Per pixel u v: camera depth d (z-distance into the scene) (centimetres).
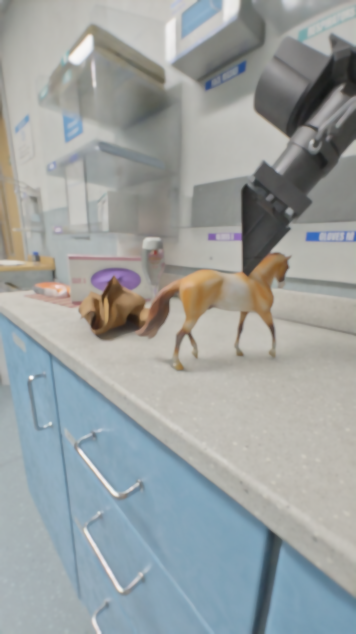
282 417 25.6
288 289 62.1
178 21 58.4
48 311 63.3
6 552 94.0
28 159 163.1
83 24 99.4
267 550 21.1
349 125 27.1
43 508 88.8
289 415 26.0
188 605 30.9
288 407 27.3
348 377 34.4
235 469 19.5
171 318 60.6
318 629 18.5
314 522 15.8
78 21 101.3
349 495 17.5
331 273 53.9
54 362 50.6
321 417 25.8
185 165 75.6
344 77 29.3
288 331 53.7
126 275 73.2
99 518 47.0
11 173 225.3
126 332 49.6
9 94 166.0
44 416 64.4
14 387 86.6
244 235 32.7
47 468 72.9
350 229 50.1
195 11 55.4
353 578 14.3
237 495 19.5
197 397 28.7
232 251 69.8
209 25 53.5
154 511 32.7
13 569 89.2
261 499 17.9
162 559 33.5
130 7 79.6
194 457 22.4
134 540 38.8
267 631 22.2
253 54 57.0
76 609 80.0
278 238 32.0
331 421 25.2
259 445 21.8
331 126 26.6
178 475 27.4
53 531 83.2
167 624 35.8
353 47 25.0
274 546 22.4
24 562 91.2
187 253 81.4
